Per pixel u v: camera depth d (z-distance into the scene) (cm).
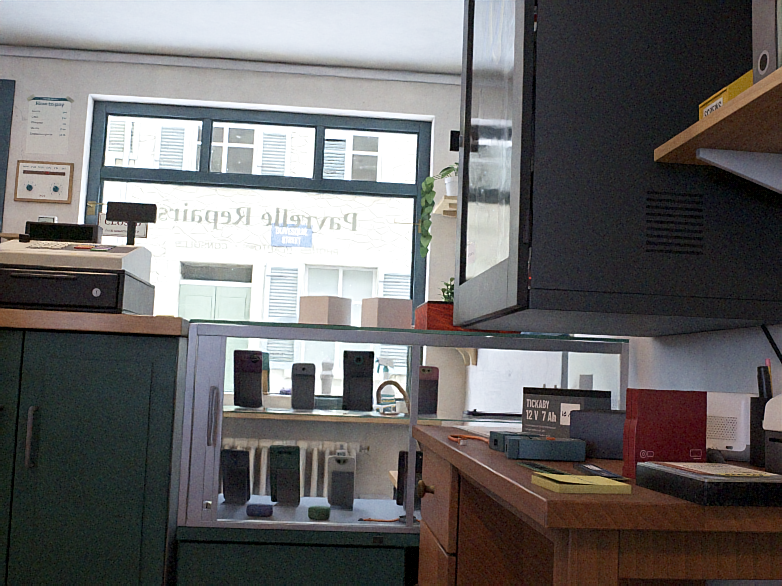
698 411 101.4
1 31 400.0
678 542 81.5
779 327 135.9
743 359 147.1
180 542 186.7
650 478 88.3
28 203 411.8
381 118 441.4
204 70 425.0
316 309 225.8
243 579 187.0
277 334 191.3
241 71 426.5
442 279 425.8
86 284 187.1
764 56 100.0
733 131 109.4
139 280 205.1
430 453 171.2
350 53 412.6
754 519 79.4
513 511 104.6
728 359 152.5
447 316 200.9
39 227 213.3
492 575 144.6
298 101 427.6
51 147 415.1
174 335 188.3
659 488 86.2
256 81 426.7
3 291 185.4
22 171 411.4
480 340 195.0
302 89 428.4
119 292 188.8
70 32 398.7
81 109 418.1
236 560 187.3
